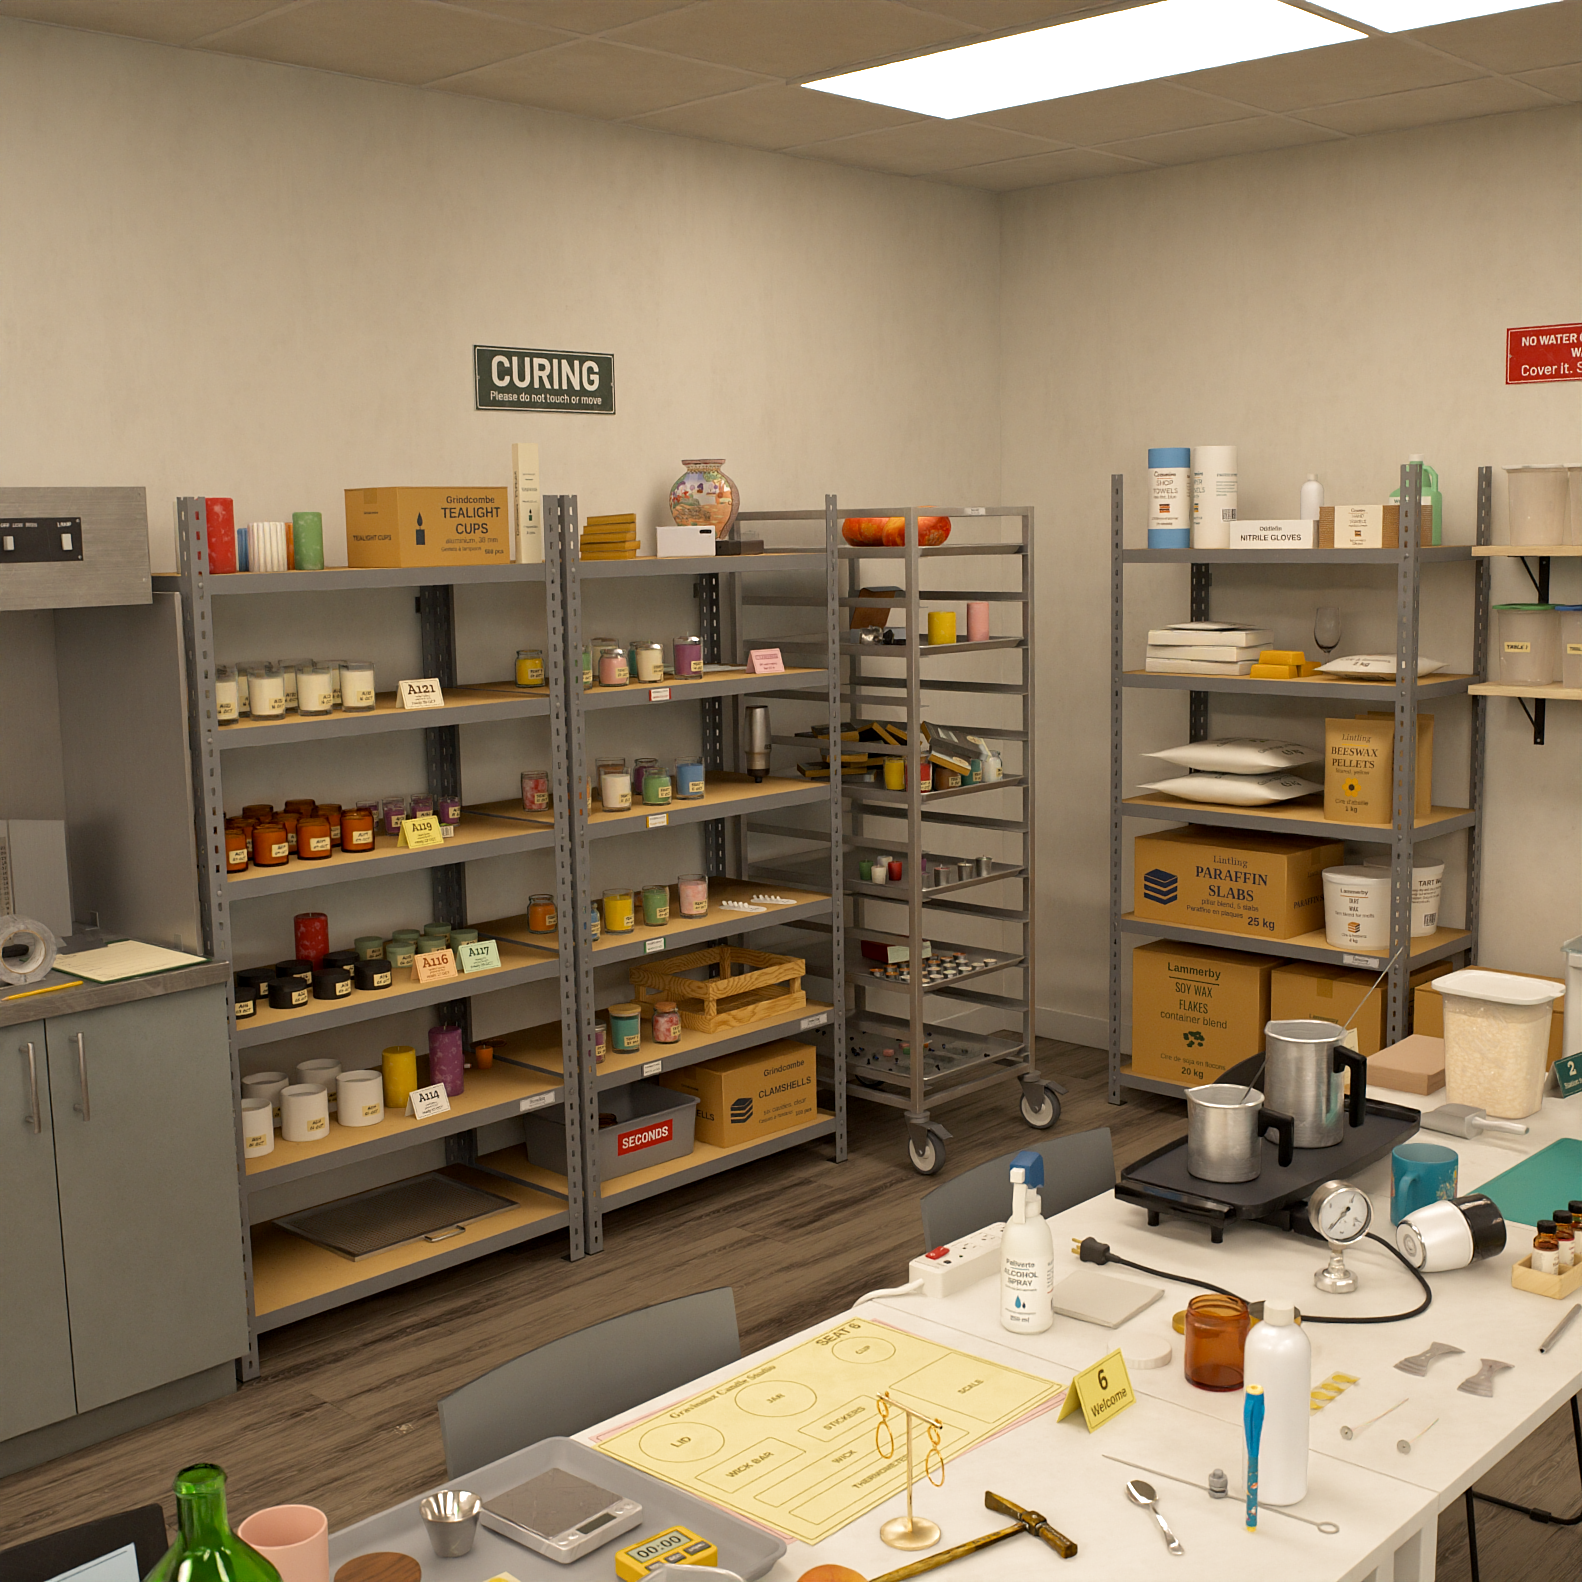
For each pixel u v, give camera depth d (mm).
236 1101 3802
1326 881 5113
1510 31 4135
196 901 3693
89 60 3923
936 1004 6236
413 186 4527
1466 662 5241
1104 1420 2044
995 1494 1864
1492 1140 2944
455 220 4622
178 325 4121
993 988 6454
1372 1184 2763
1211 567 5758
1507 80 4591
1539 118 4929
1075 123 5070
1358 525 4943
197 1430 3658
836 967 5086
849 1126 5475
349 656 4508
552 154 4819
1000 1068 6030
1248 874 5272
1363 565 5419
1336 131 5193
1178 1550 1779
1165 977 5495
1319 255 5400
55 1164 3444
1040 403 6118
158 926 3799
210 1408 3752
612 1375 2185
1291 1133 2615
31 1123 3375
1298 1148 2771
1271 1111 2632
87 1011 3460
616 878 5179
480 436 4731
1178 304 5732
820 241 5552
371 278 4464
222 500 3764
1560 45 4261
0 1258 3374
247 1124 3931
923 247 5885
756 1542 1786
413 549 4042
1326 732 5096
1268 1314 1853
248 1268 3852
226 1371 3803
